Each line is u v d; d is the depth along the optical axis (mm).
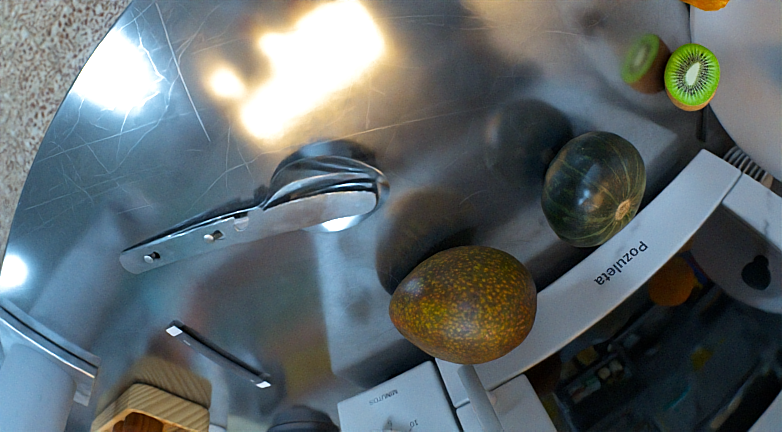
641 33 151
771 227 123
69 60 604
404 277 210
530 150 180
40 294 145
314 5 115
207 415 254
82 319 167
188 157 135
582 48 150
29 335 152
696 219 180
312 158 140
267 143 142
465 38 136
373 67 135
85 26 576
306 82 132
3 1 371
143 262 152
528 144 177
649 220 211
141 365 207
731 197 164
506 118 164
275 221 150
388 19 125
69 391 174
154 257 154
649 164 219
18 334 143
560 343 197
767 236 124
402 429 212
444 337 151
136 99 113
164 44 106
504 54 144
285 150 146
